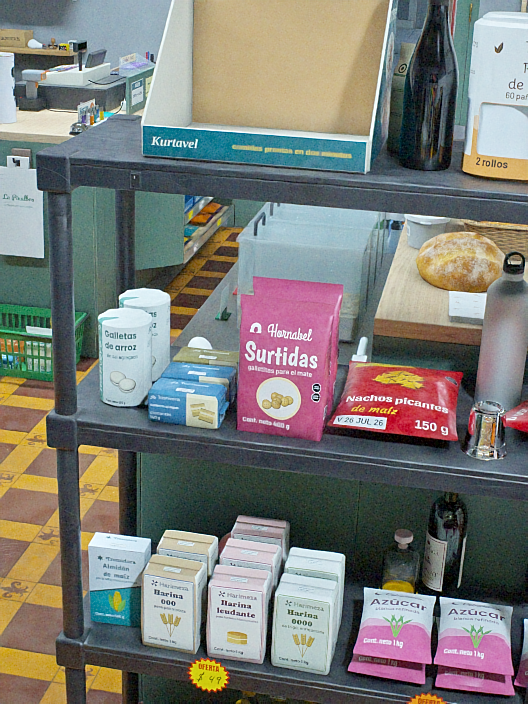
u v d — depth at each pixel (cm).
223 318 274.3
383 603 198.8
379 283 306.9
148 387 187.2
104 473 374.3
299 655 191.4
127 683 240.7
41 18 651.7
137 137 180.3
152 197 482.0
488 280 222.3
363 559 225.5
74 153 166.7
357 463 173.4
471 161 161.0
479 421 171.9
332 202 159.1
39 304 466.9
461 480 170.8
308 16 181.7
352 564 226.4
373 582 219.6
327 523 224.1
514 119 156.9
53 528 339.7
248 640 192.4
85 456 385.4
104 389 186.1
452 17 319.0
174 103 180.3
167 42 172.5
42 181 166.5
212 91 189.5
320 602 186.5
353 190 157.9
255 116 189.5
